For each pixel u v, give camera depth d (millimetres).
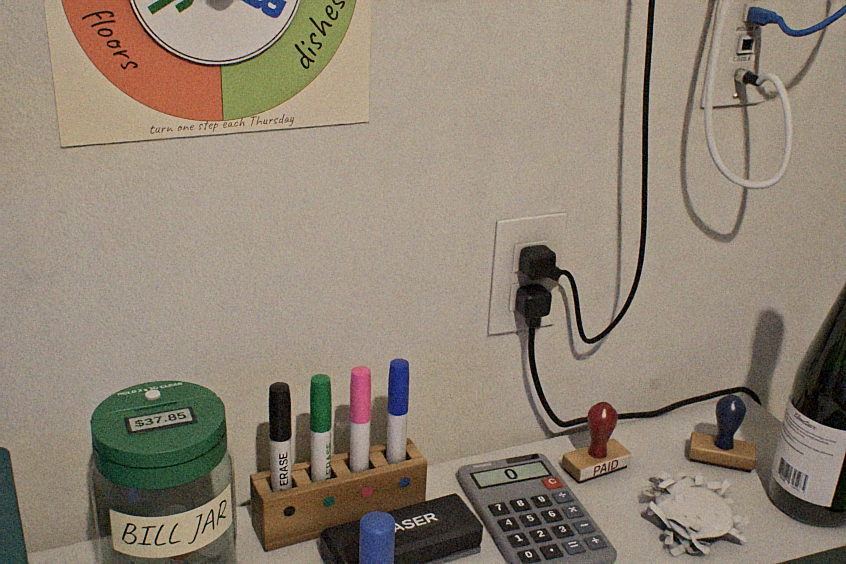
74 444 813
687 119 920
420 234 859
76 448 815
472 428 974
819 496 862
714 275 1016
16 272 736
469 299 908
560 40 834
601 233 936
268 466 898
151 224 761
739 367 1089
